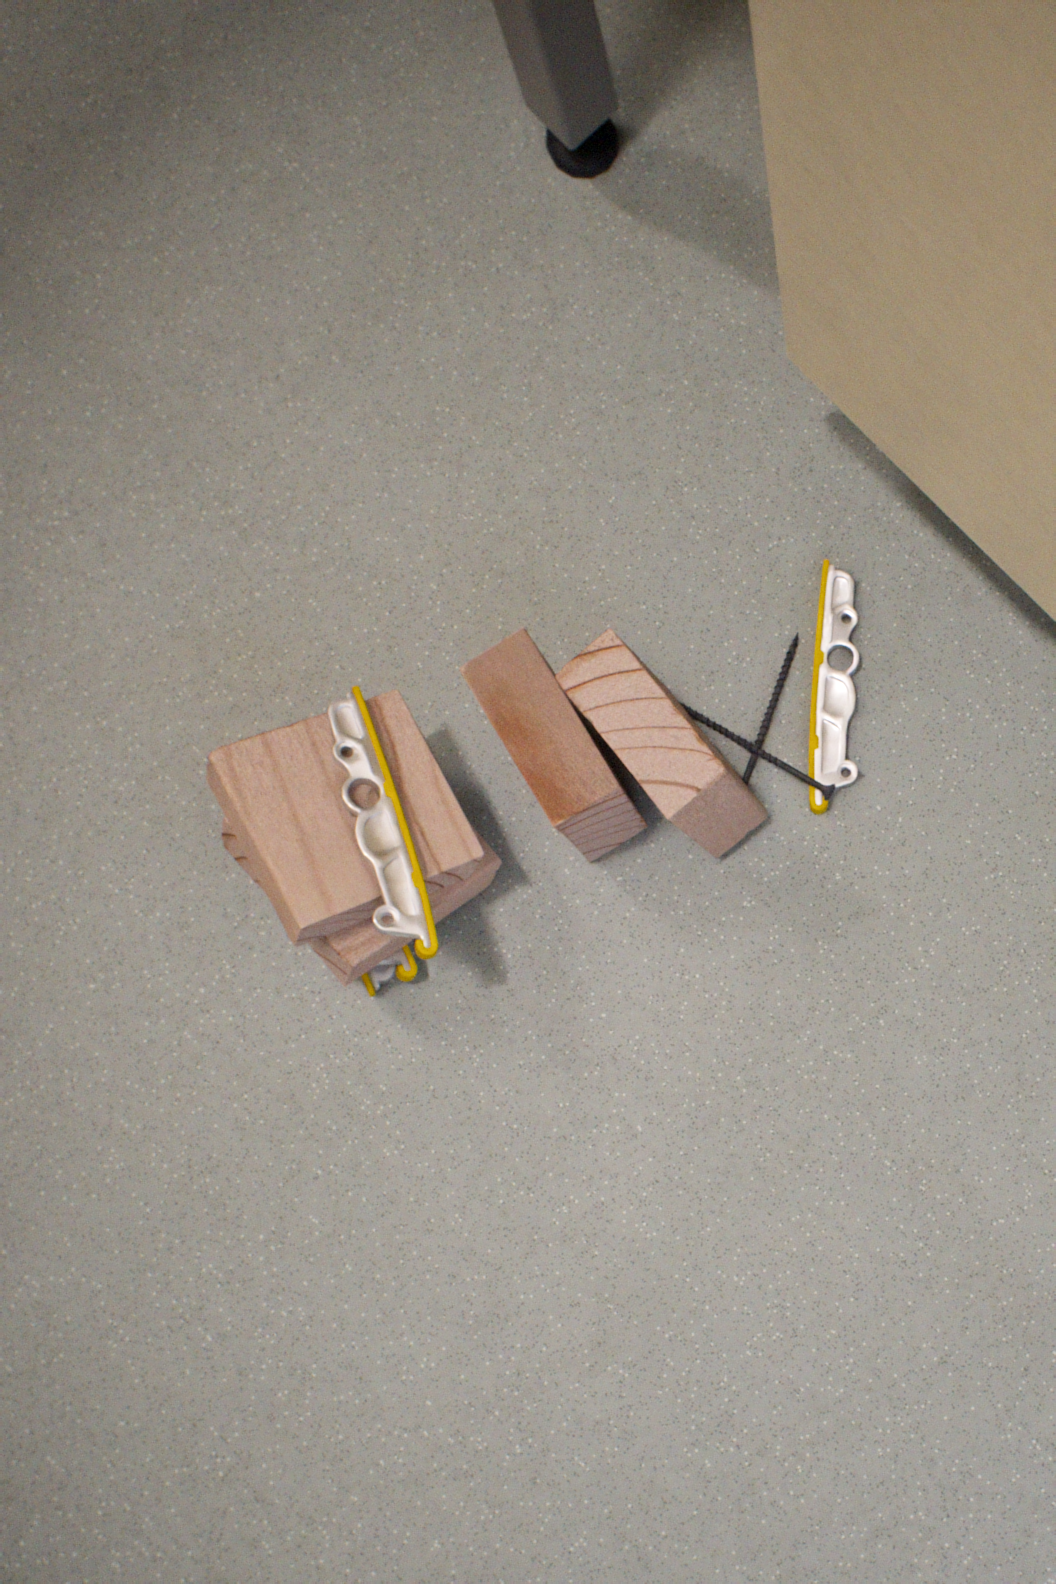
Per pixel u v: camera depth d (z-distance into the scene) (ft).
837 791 2.917
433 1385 2.790
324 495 2.987
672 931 2.886
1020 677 2.943
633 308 3.030
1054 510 2.340
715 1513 2.762
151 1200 2.830
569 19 2.706
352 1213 2.826
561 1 2.663
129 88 3.081
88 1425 2.784
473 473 2.992
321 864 2.580
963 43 1.669
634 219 3.051
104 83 3.082
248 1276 2.813
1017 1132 2.840
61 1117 2.848
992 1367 2.791
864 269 2.238
